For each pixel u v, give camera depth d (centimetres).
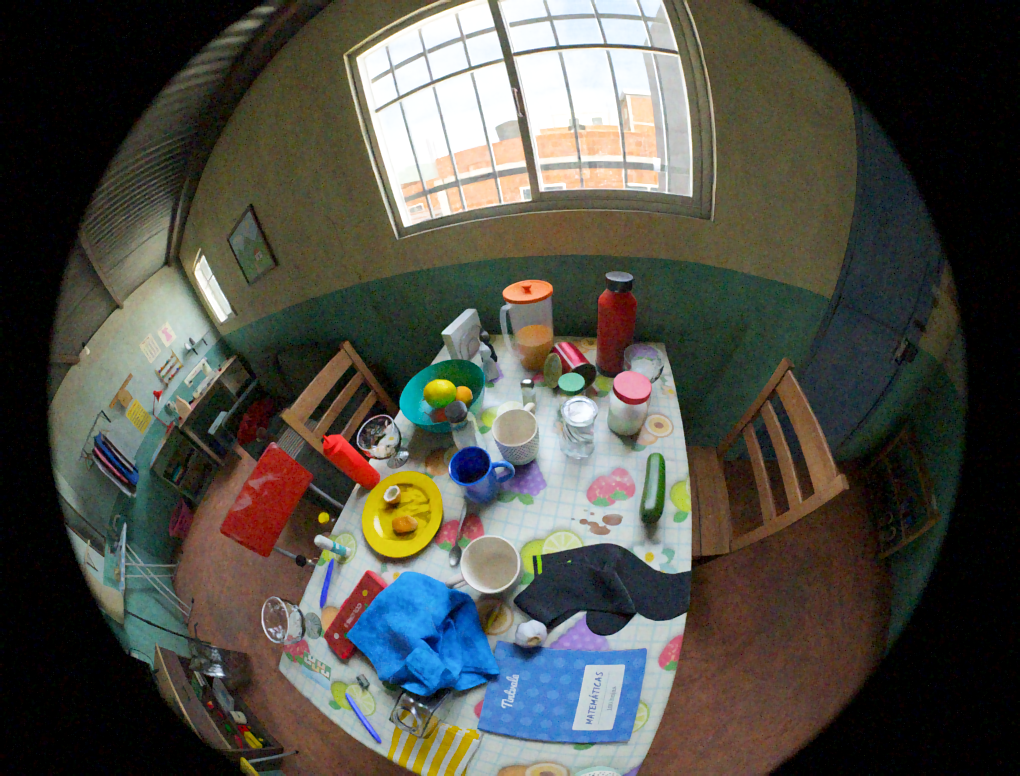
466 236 71.0
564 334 88.9
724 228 45.2
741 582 66.7
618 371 64.9
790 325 52.7
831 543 50.0
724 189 37.6
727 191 37.5
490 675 25.2
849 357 42.9
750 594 60.6
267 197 63.9
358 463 49.9
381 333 114.0
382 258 83.3
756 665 33.3
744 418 61.0
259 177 55.1
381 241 77.9
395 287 92.2
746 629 49.7
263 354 144.7
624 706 17.4
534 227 64.5
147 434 91.4
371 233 75.8
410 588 34.1
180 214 54.8
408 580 35.9
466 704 21.9
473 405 56.4
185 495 123.2
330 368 82.0
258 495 52.0
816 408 65.9
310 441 73.2
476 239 71.1
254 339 163.9
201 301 151.8
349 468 48.1
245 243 84.3
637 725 14.0
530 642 27.3
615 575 33.1
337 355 84.7
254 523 48.8
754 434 55.8
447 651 28.1
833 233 24.2
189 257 101.4
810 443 31.8
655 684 19.2
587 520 43.3
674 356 80.7
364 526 46.7
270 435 116.1
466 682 24.3
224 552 105.0
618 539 39.5
